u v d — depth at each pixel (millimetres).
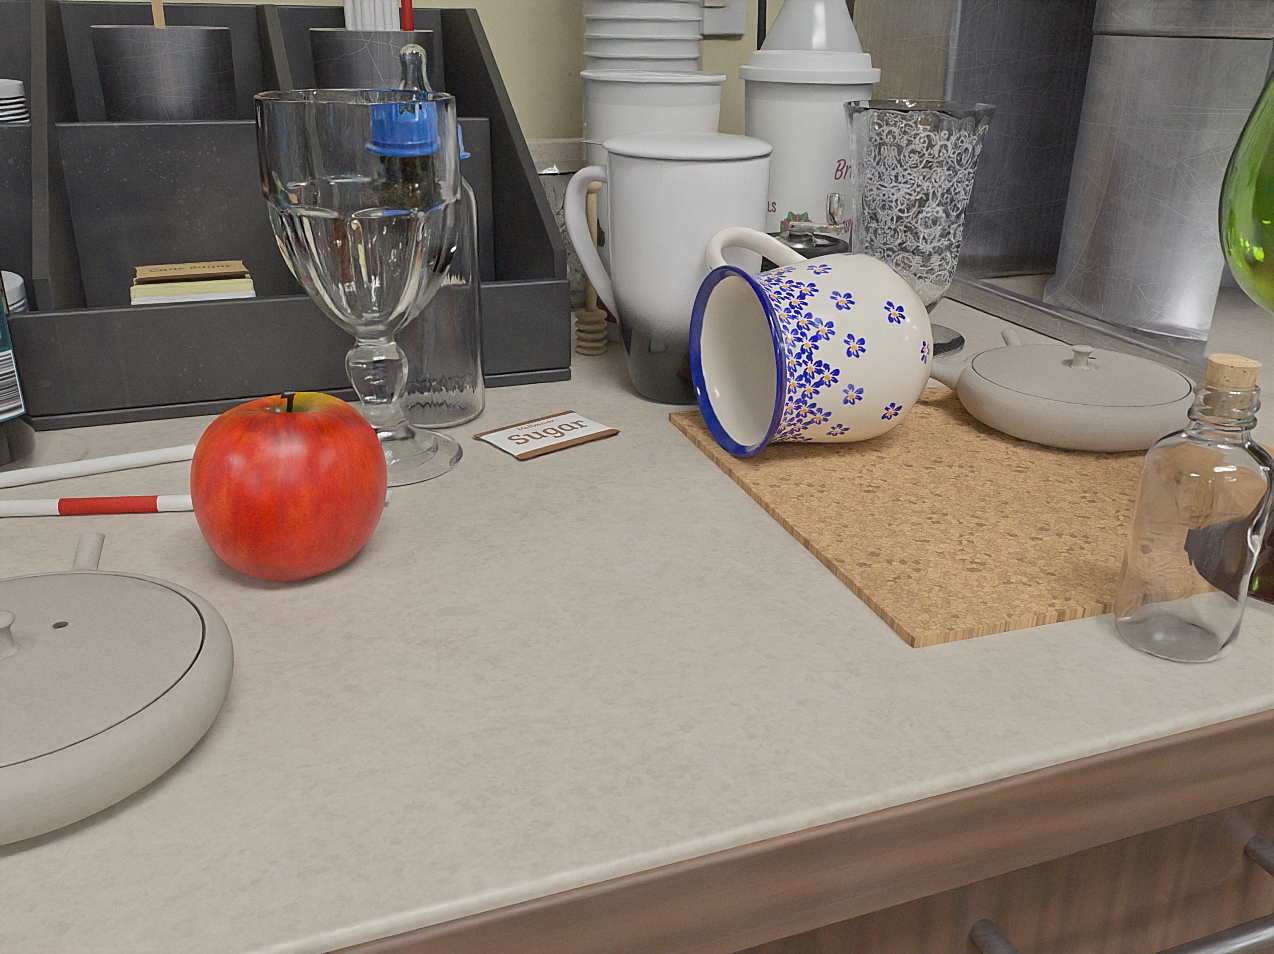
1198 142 687
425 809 298
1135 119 717
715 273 519
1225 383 347
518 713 340
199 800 300
